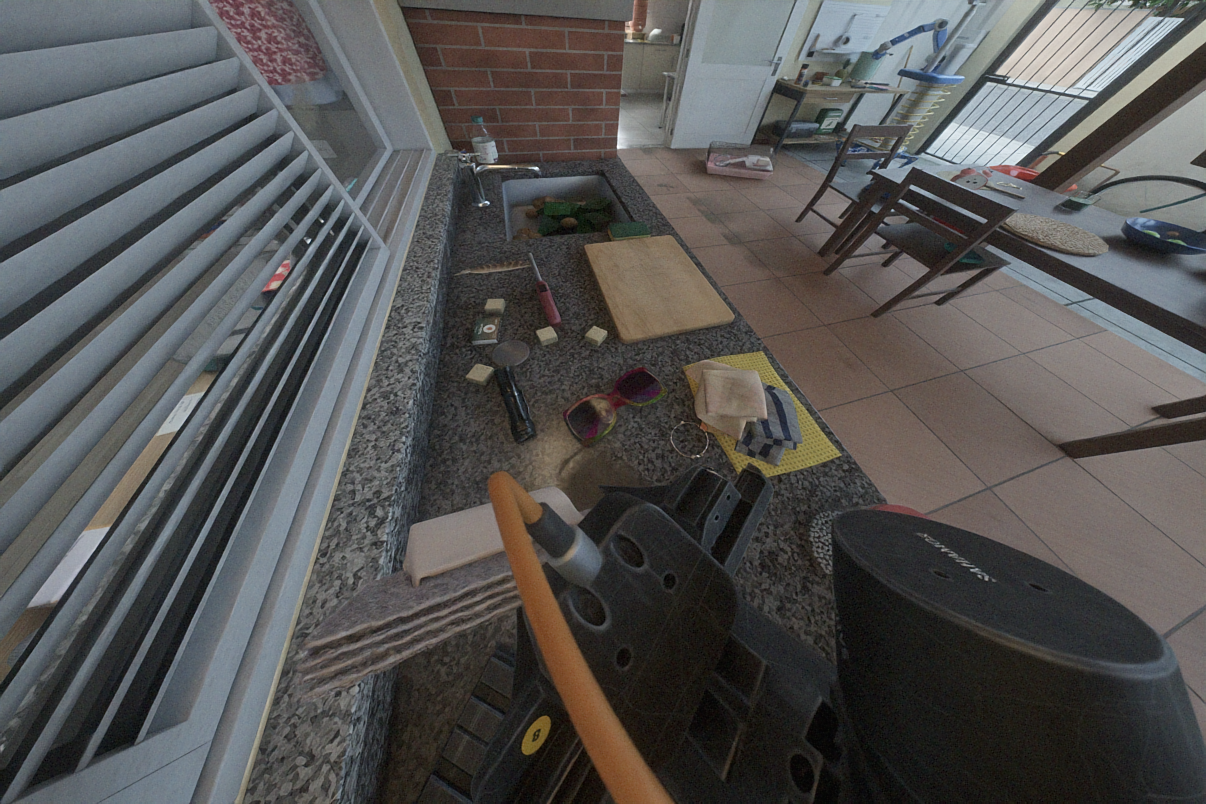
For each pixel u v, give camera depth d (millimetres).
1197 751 62
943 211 1520
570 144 1255
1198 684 832
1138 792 58
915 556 94
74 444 175
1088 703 63
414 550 182
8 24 185
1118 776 59
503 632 323
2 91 179
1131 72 2554
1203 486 1207
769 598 353
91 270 229
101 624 192
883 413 1351
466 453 444
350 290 474
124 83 246
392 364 446
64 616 160
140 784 173
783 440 471
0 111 182
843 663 89
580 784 112
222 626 225
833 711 98
